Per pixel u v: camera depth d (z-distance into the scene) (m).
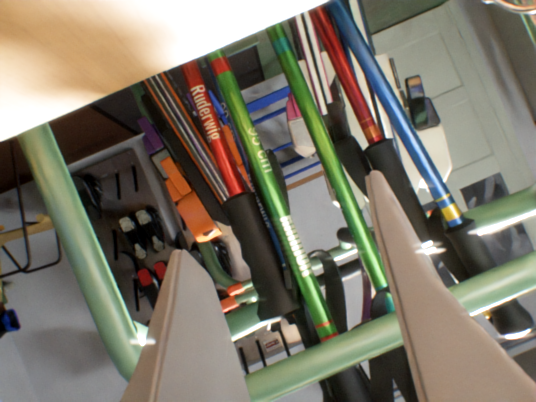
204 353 0.128
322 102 1.075
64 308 4.225
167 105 0.891
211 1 0.309
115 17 0.280
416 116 0.699
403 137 0.553
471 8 4.272
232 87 0.514
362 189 0.600
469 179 4.201
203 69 3.344
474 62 4.239
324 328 0.497
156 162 1.068
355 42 0.551
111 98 3.156
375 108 0.718
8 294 4.230
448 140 4.221
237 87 0.517
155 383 0.113
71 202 0.457
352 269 1.236
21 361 4.207
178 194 0.894
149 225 3.838
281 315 0.511
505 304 0.544
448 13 4.236
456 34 4.231
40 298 4.228
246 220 0.522
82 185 3.800
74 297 4.227
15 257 4.238
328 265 0.533
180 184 0.883
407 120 0.552
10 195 4.251
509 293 0.451
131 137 4.220
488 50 4.263
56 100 0.356
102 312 0.451
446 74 4.234
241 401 0.135
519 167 4.218
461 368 0.085
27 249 3.099
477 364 0.084
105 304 0.452
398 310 0.097
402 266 0.101
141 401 0.111
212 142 0.536
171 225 4.239
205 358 0.128
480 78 4.236
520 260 0.457
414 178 0.707
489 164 4.203
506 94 4.253
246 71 3.779
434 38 4.242
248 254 0.521
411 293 0.097
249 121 0.513
